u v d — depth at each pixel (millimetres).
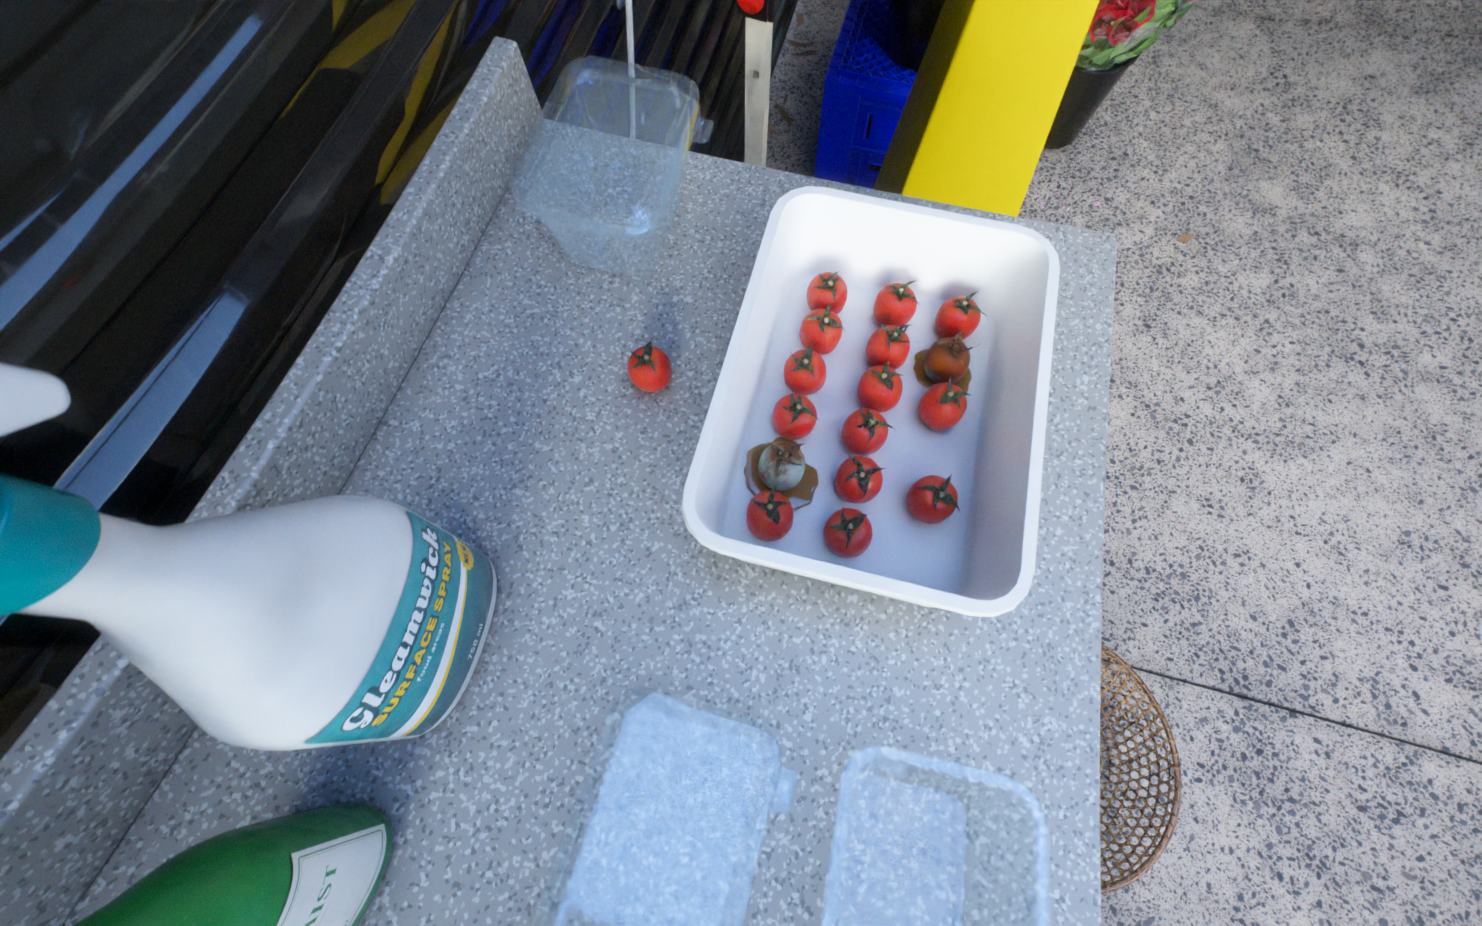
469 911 311
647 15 1875
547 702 346
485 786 330
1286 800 1122
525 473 398
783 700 349
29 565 154
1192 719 1165
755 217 484
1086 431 419
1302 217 1630
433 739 338
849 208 405
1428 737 1171
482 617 344
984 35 819
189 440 1324
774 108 1749
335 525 244
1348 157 1707
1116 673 1088
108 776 305
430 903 312
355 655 249
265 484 337
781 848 323
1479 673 1216
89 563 167
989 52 835
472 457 401
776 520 356
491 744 338
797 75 1800
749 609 368
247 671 215
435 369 425
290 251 1513
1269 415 1412
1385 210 1639
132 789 317
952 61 849
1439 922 1071
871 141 1520
